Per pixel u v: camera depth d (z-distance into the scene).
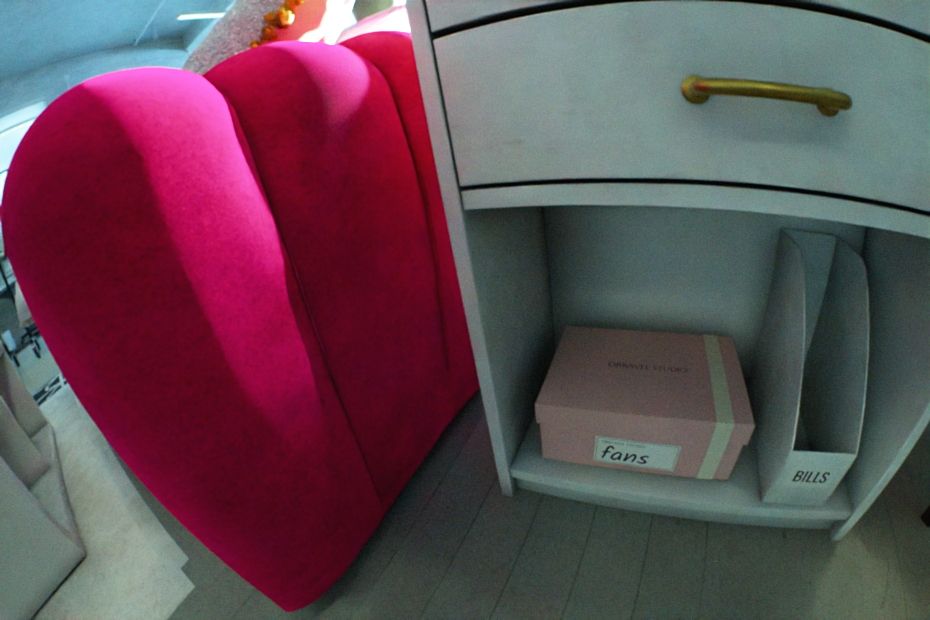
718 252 0.458
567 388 0.468
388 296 0.392
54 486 0.530
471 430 0.676
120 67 3.545
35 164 0.098
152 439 0.192
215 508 0.239
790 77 0.157
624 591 0.373
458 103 0.270
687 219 0.457
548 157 0.267
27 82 2.054
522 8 0.209
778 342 0.399
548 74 0.232
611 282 0.557
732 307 0.487
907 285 0.241
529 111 0.253
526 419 0.553
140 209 0.152
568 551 0.441
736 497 0.379
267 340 0.254
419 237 0.427
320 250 0.297
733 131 0.198
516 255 0.455
